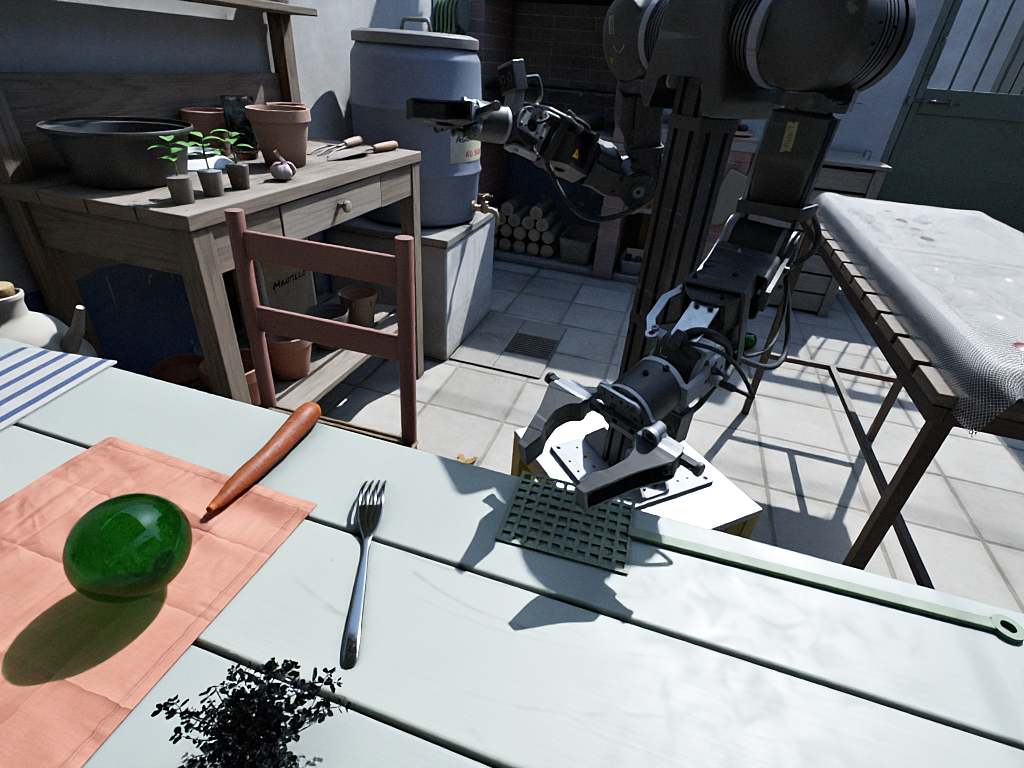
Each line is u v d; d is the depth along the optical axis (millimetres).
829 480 1738
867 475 1773
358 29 1800
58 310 1185
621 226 3153
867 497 1679
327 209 1325
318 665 383
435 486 549
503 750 344
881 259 1117
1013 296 936
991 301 901
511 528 507
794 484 1709
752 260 581
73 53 1151
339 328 1000
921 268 1062
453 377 2136
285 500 517
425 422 1865
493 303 2805
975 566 1463
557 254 3463
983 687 402
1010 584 1417
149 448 570
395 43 1757
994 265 1095
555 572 466
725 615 441
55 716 342
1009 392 655
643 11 696
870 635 433
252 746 304
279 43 1630
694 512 914
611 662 399
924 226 1491
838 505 1638
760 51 553
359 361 1660
